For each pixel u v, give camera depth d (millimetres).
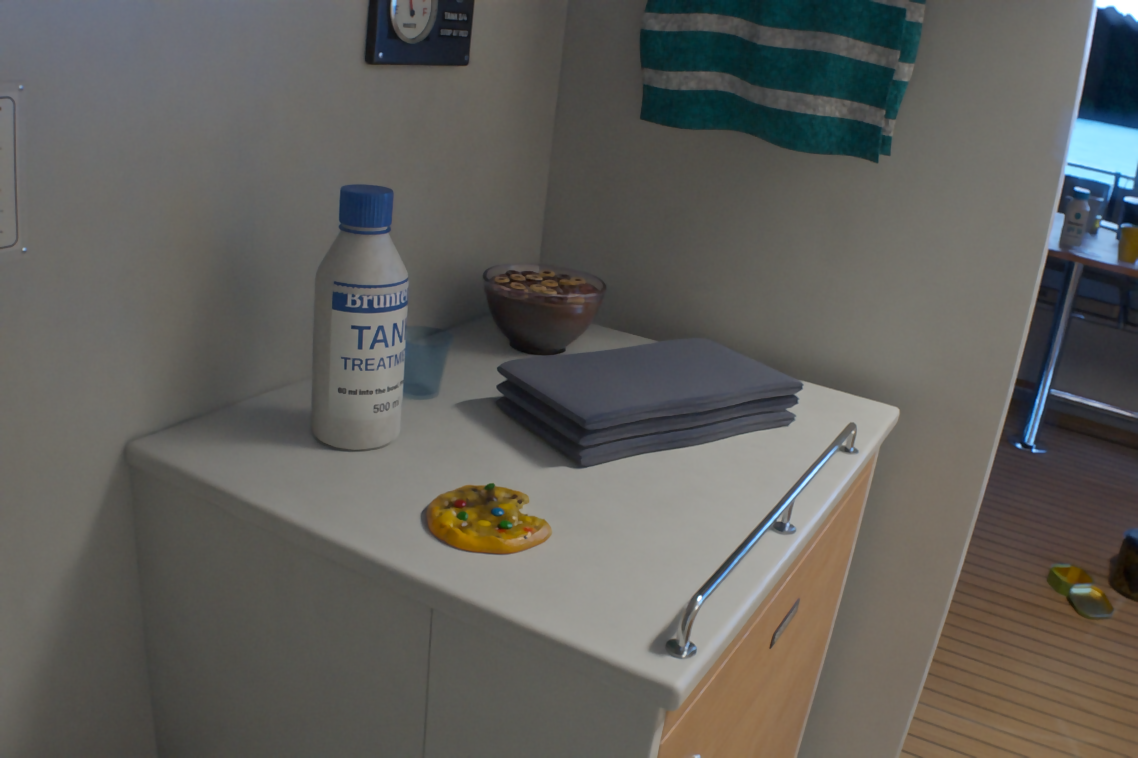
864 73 914
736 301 1123
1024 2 886
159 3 657
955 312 1002
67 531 713
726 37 973
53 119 612
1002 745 1720
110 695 790
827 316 1074
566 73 1155
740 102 982
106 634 772
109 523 749
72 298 667
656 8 991
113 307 701
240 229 792
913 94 966
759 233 1089
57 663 731
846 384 1082
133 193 689
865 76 915
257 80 761
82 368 690
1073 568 2348
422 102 951
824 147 945
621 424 807
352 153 885
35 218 622
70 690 749
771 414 910
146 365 744
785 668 898
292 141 815
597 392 823
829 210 1042
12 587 678
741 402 877
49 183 624
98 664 771
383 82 893
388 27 859
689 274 1144
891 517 1093
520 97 1098
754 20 943
